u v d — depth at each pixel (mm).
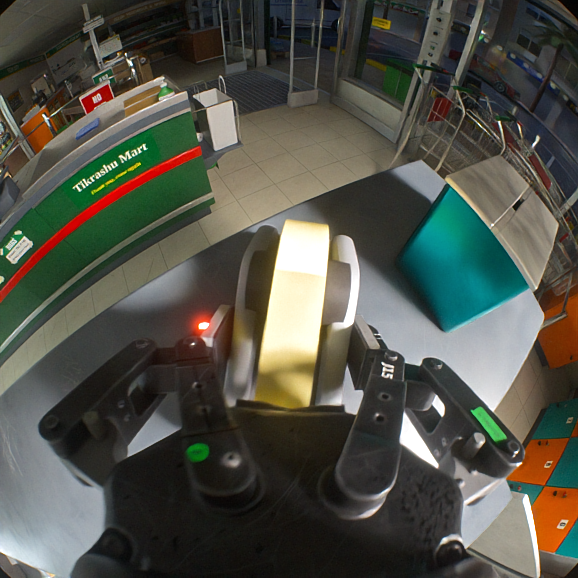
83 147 656
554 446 577
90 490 99
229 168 1755
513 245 81
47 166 712
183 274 171
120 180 934
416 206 203
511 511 235
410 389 82
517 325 158
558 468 414
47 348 1151
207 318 118
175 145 977
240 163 1779
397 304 165
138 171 965
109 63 1743
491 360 147
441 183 222
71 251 1016
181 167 1109
